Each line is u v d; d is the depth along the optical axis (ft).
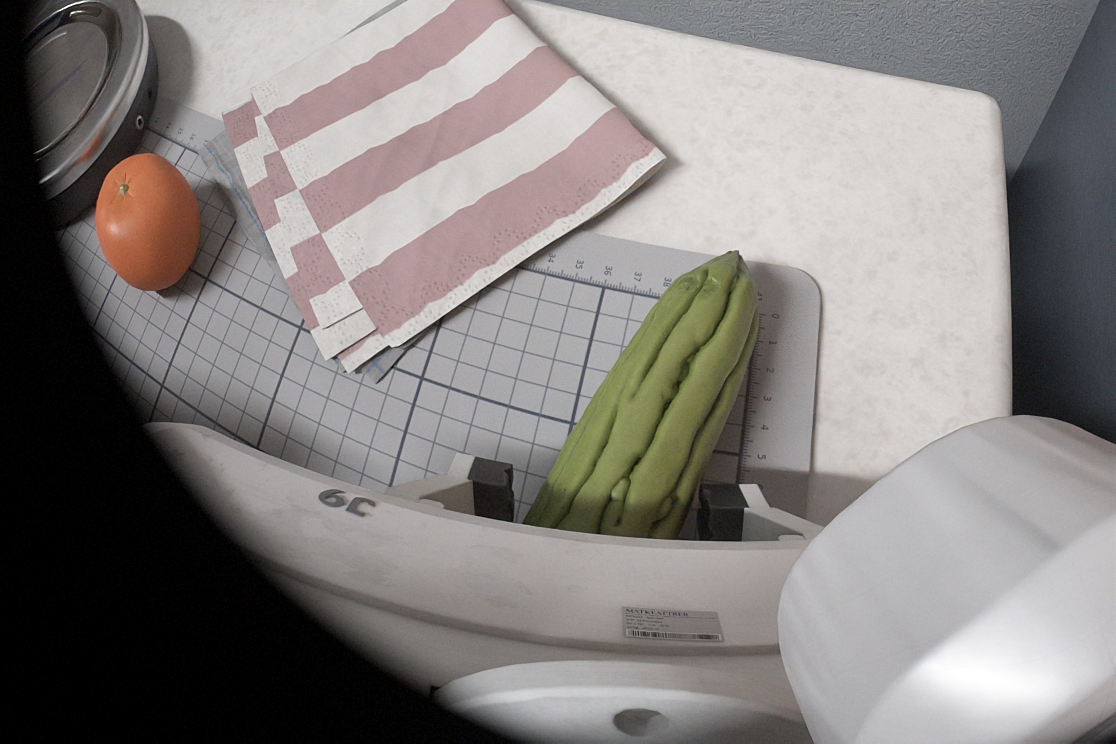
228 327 0.521
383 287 0.609
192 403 0.429
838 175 0.891
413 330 0.592
